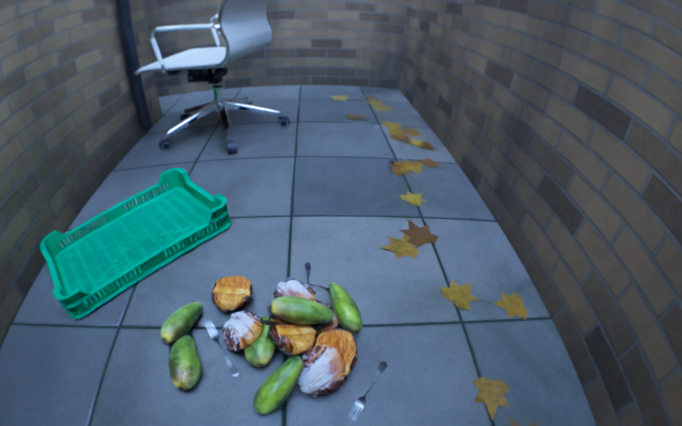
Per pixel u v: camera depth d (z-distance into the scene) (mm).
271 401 615
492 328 819
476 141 1228
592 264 673
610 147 556
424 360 755
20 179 764
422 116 1831
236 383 704
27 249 842
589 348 682
